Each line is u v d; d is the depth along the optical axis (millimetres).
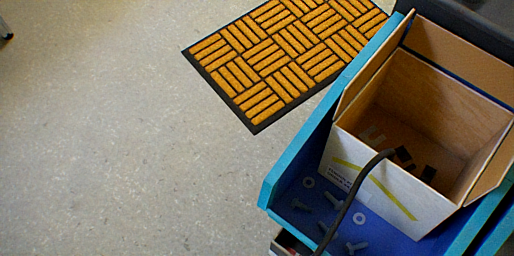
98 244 1423
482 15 553
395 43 573
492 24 513
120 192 1500
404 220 607
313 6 1842
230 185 1516
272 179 525
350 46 1763
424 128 687
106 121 1619
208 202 1489
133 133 1599
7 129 1600
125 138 1589
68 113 1631
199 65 1714
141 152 1566
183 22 1824
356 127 708
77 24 1813
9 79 1693
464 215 569
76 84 1687
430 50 573
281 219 568
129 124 1614
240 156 1564
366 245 623
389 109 709
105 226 1449
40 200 1485
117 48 1763
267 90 1660
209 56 1726
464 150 664
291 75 1691
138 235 1437
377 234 636
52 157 1554
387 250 626
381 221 645
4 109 1636
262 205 569
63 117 1624
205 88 1686
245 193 1504
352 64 537
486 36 526
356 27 1802
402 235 636
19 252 1409
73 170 1533
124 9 1851
